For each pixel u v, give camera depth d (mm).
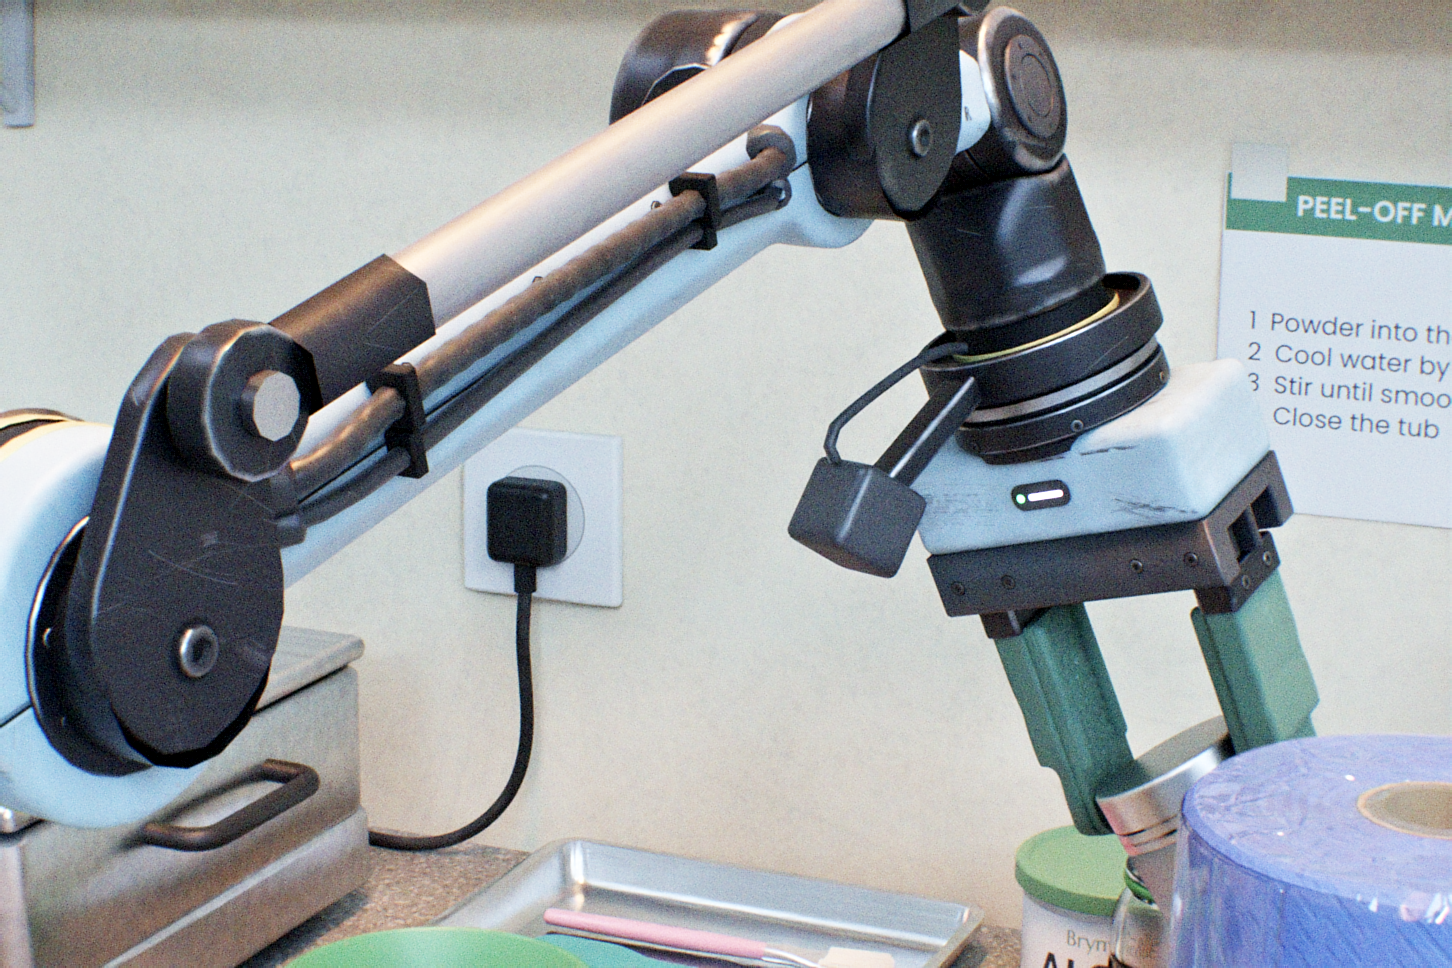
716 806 1248
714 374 1204
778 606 1215
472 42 1217
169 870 1027
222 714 421
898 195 593
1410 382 1081
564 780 1277
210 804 1052
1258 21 1078
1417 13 1052
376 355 420
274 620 429
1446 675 1102
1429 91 1056
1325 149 1078
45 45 1309
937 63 601
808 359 1185
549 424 1241
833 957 1120
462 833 1256
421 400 473
